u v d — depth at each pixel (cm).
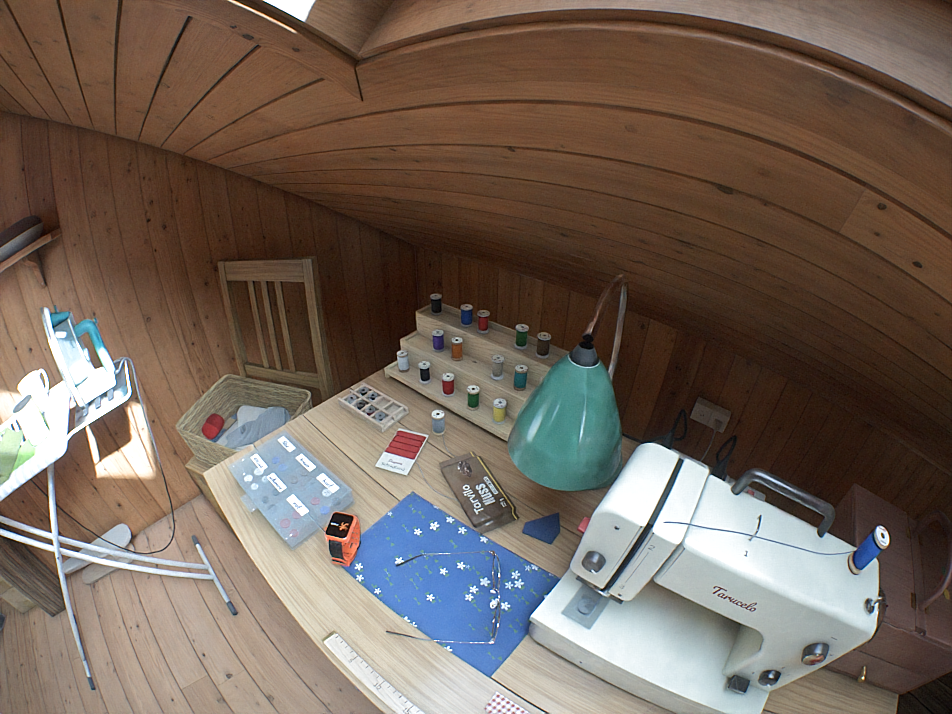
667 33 12.6
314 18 22.4
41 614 62.2
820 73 7.4
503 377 77.8
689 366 119.8
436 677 36.7
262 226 130.0
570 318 149.0
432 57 24.7
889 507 25.4
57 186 60.2
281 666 86.8
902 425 43.4
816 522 90.7
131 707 52.1
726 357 107.7
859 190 12.8
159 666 72.3
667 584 26.5
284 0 19.4
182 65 30.0
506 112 32.9
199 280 118.3
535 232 79.0
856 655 15.7
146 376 112.1
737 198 27.1
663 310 99.4
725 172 24.5
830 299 30.6
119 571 100.6
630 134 27.4
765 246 31.9
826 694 16.3
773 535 22.0
